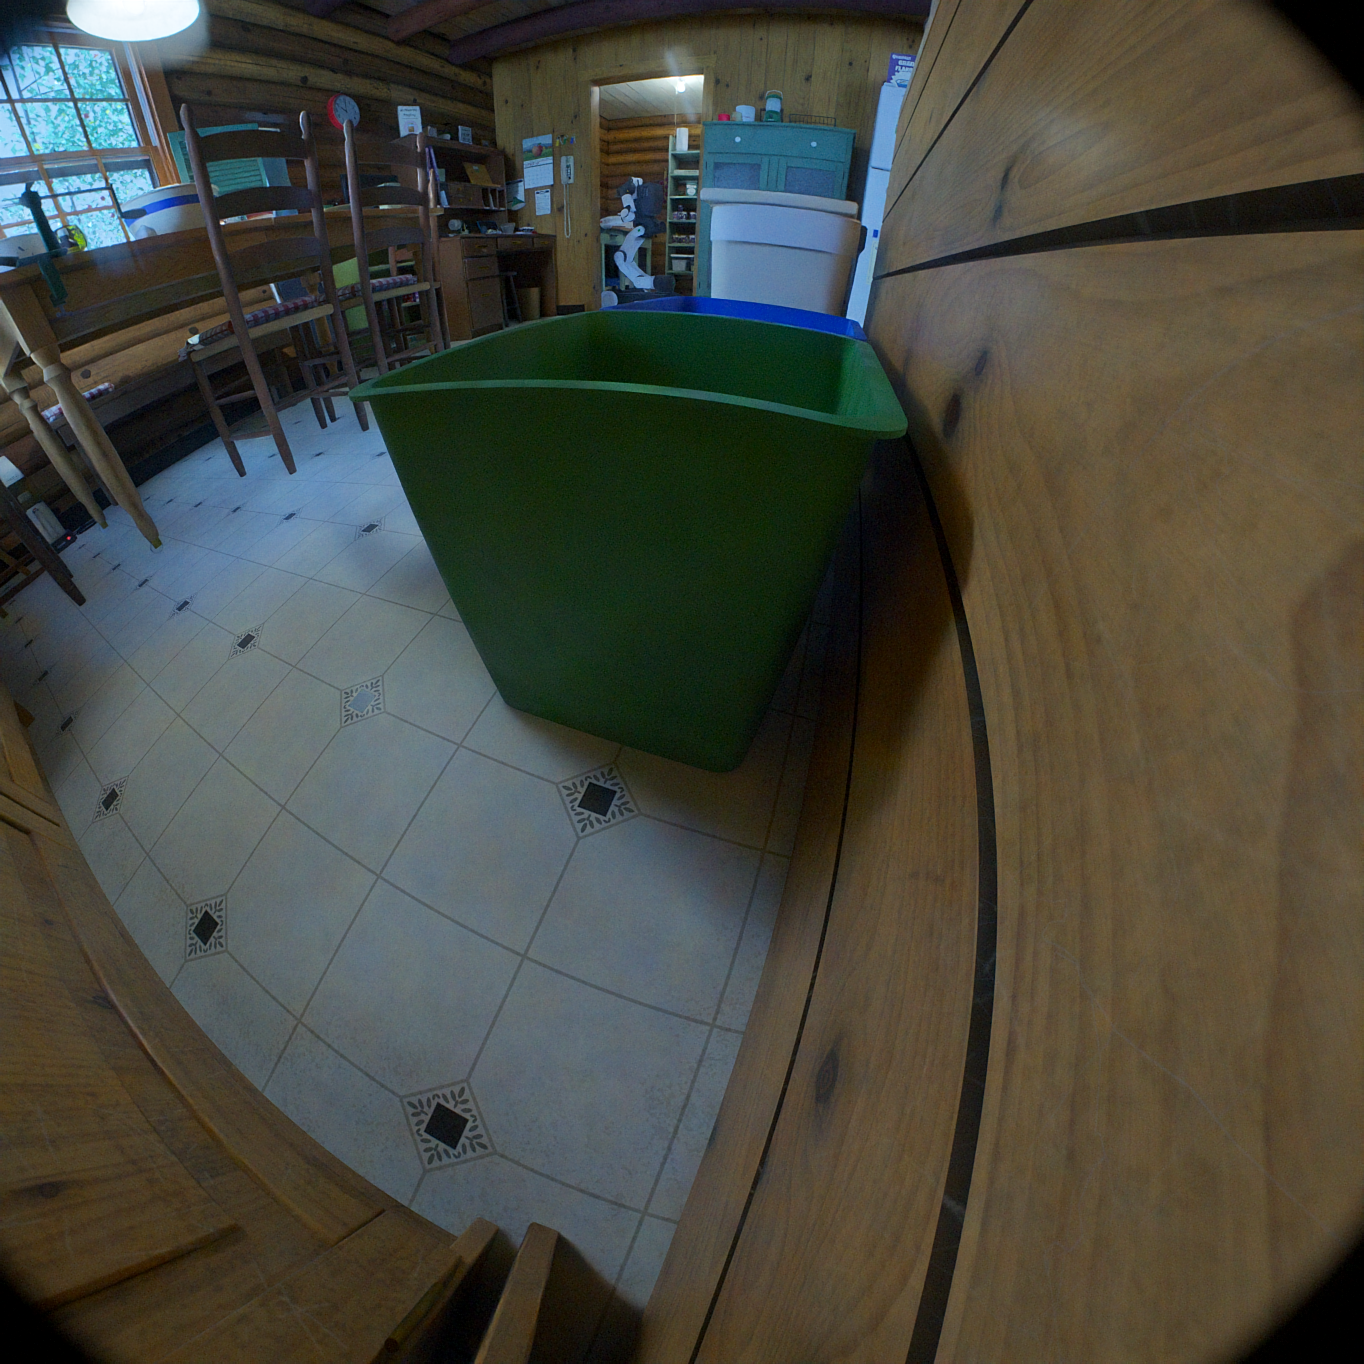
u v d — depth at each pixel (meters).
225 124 0.767
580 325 0.454
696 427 0.198
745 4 1.043
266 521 0.838
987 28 0.102
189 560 0.747
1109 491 0.077
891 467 0.376
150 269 0.469
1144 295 0.056
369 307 1.023
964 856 0.115
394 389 0.217
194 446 1.454
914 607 0.239
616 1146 0.232
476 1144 0.222
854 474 0.199
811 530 0.223
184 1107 0.115
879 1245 0.055
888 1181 0.068
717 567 0.260
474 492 0.272
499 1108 0.244
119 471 0.603
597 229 2.724
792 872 0.369
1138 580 0.066
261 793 0.405
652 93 2.416
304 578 0.675
